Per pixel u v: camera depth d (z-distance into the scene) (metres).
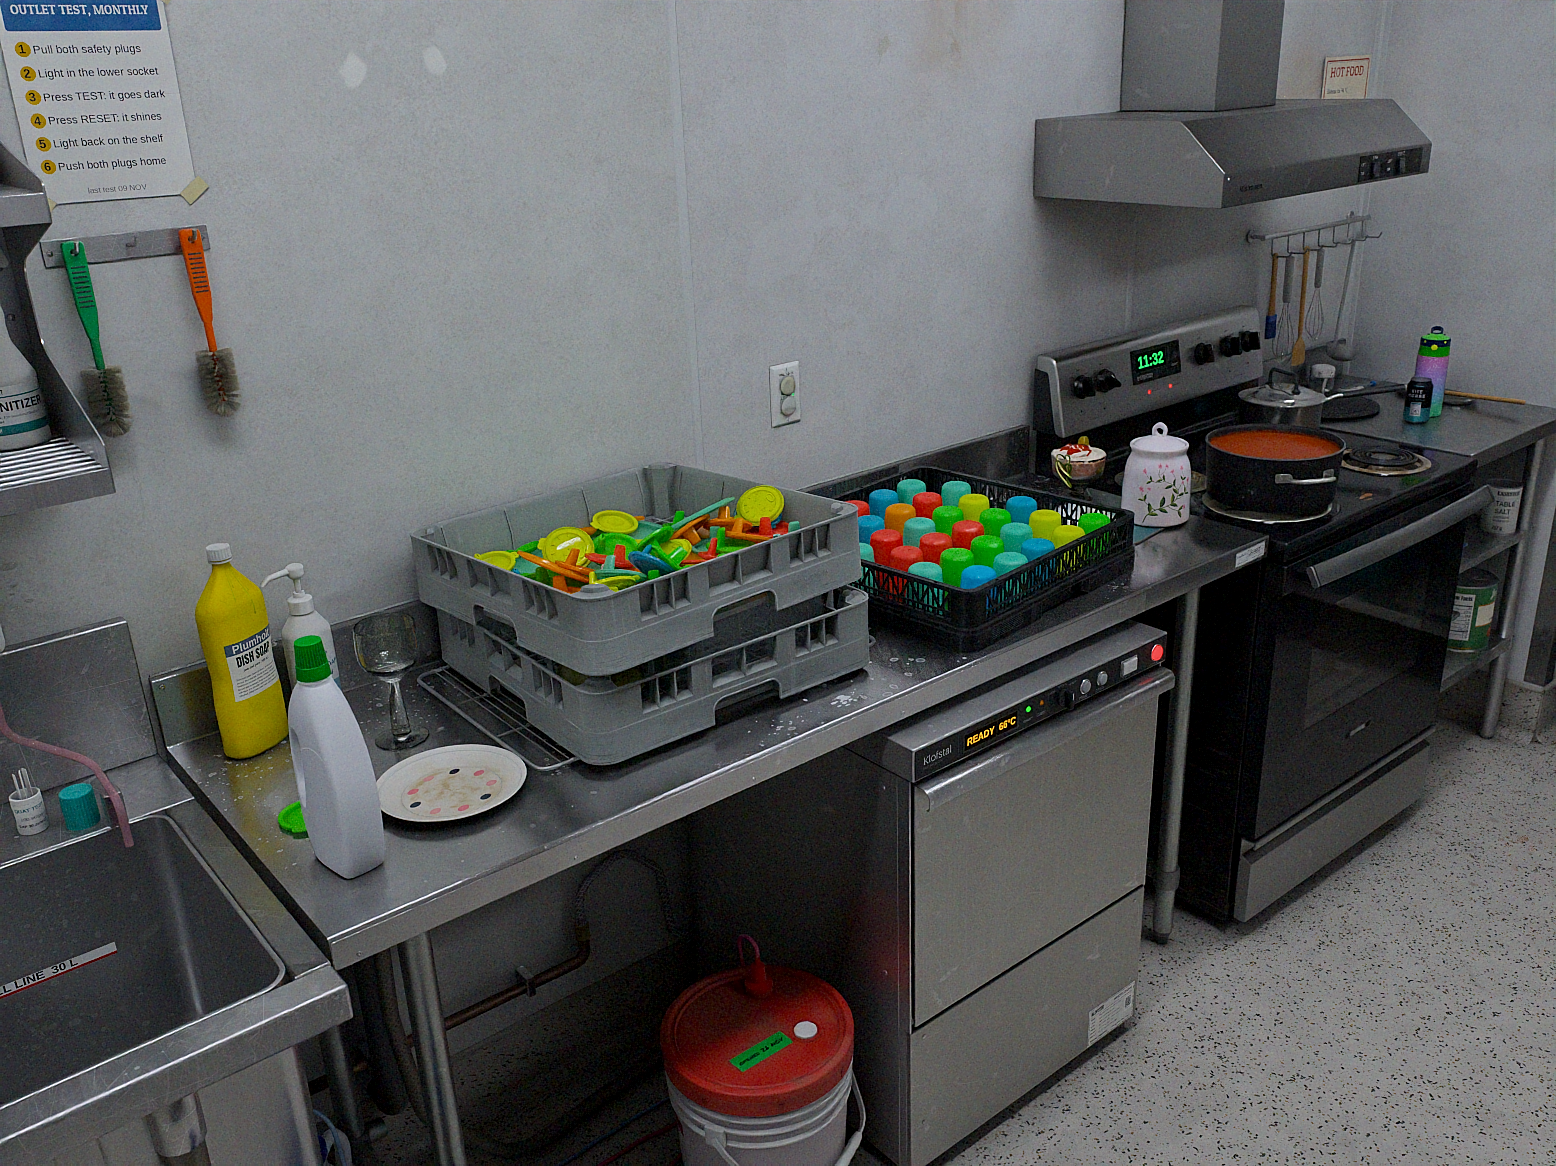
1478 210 3.337
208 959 1.733
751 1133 2.006
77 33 1.611
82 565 1.775
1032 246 2.791
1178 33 2.694
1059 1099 2.441
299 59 1.780
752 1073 2.026
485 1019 2.411
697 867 2.540
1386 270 3.556
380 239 1.913
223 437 1.847
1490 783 3.394
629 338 2.223
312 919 1.497
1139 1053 2.543
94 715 1.807
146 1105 1.281
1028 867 2.214
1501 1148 2.295
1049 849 2.240
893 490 2.619
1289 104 2.826
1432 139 3.378
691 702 1.825
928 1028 2.160
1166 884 2.773
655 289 2.230
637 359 2.244
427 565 1.983
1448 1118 2.363
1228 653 2.669
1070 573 2.237
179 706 1.887
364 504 2.004
